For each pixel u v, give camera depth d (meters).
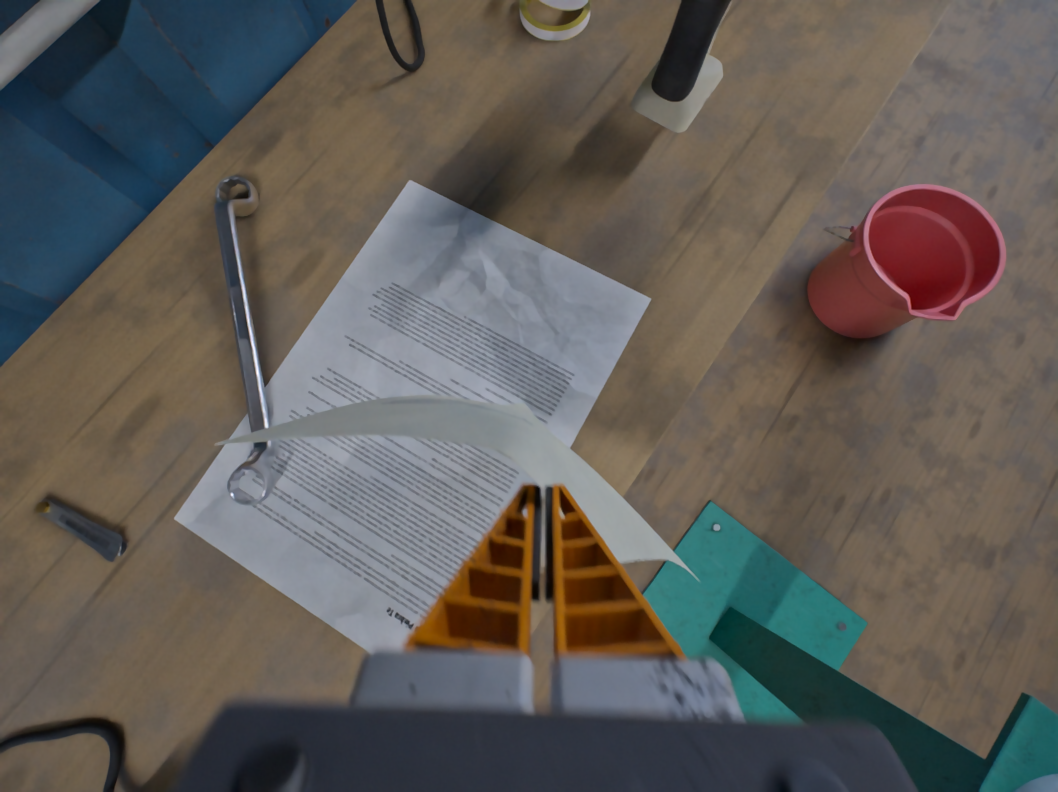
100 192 0.481
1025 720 0.451
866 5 0.552
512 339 0.475
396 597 0.424
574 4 0.531
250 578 0.434
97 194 0.480
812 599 1.215
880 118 1.544
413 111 0.545
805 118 0.520
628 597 0.092
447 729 0.052
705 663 0.073
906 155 1.509
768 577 1.231
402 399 0.303
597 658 0.075
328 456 0.456
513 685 0.071
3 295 0.480
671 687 0.070
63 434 0.473
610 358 0.467
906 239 1.303
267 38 0.529
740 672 1.184
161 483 0.458
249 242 0.514
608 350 0.469
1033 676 1.166
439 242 0.504
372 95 0.552
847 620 1.201
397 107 0.547
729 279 0.481
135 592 0.436
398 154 0.532
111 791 0.388
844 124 0.517
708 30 0.376
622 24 0.560
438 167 0.526
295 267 0.505
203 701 0.412
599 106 0.535
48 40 0.368
